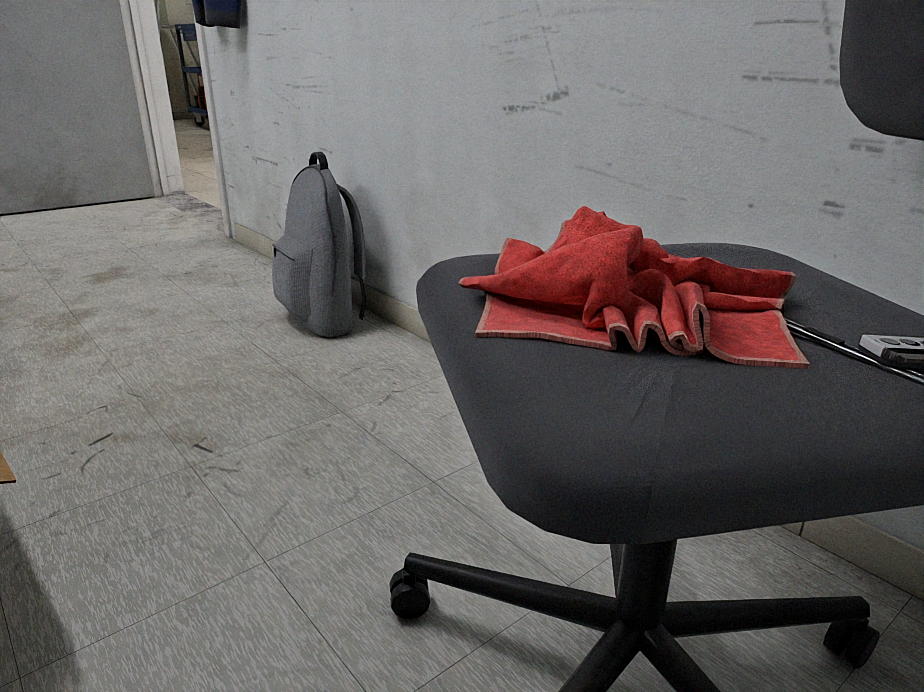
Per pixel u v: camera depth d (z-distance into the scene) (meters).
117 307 1.845
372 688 0.751
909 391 0.433
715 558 0.944
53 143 2.857
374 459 1.168
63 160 2.900
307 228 1.586
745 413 0.406
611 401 0.421
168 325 1.727
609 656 0.655
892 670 0.774
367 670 0.772
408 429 1.260
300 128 1.881
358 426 1.269
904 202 0.778
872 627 0.832
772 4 0.834
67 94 2.829
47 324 1.731
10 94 2.712
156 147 3.138
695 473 0.355
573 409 0.409
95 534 0.987
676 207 1.014
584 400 0.421
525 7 1.141
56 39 2.744
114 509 1.040
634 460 0.362
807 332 0.511
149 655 0.791
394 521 1.015
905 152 0.765
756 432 0.386
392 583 0.849
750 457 0.366
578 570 0.921
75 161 2.928
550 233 1.232
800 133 0.848
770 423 0.394
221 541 0.973
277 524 1.008
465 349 0.497
